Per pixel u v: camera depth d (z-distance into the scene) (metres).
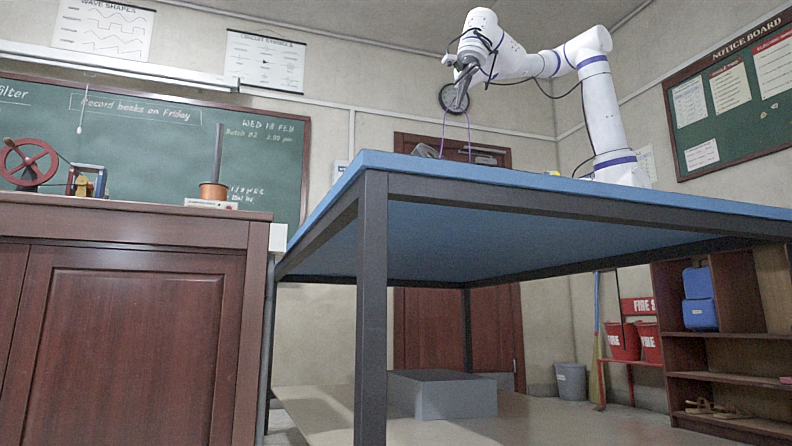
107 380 1.180
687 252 1.490
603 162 1.731
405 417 1.628
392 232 1.373
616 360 3.101
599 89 1.756
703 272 2.651
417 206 1.072
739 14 2.756
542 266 2.106
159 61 3.338
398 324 3.420
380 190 0.811
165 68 3.174
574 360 3.835
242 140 3.369
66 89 3.077
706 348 2.776
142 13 3.379
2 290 1.156
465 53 1.397
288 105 3.570
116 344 1.205
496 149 4.069
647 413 3.009
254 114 3.443
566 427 1.490
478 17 1.405
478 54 1.384
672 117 3.128
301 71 3.670
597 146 1.773
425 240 1.495
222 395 1.255
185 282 1.291
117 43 3.273
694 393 2.679
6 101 2.949
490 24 1.405
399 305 3.457
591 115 1.783
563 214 0.956
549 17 3.603
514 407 1.852
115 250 1.256
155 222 1.286
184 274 1.300
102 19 3.279
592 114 1.778
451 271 2.330
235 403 1.242
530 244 1.549
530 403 1.953
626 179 1.670
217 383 1.258
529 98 4.344
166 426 1.197
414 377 1.727
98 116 3.100
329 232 1.164
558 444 1.272
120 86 3.212
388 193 0.817
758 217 1.146
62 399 1.142
